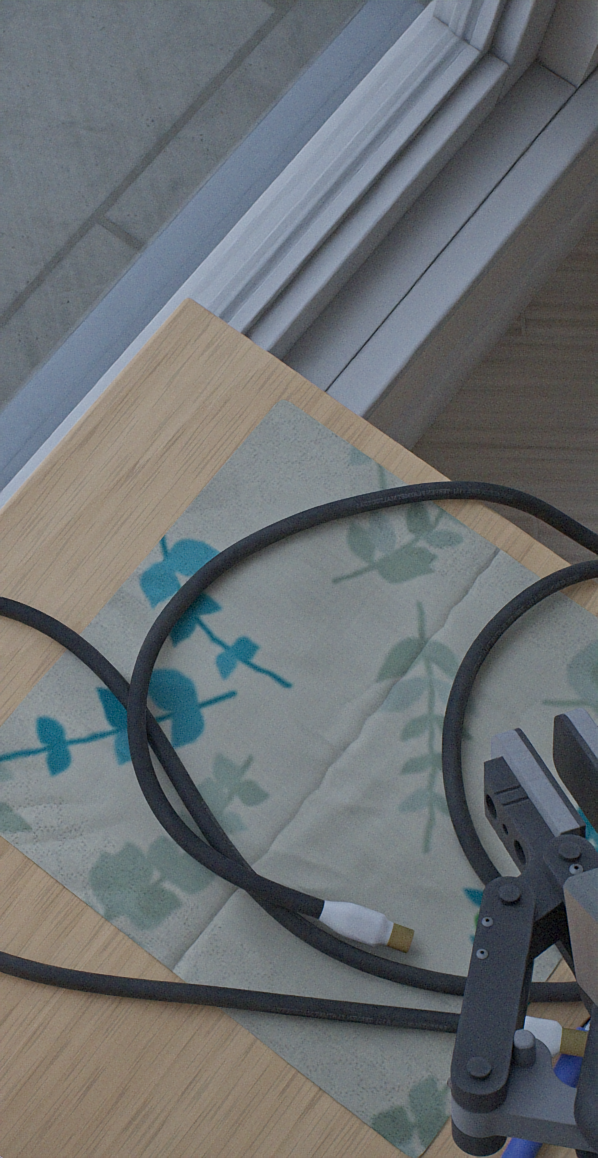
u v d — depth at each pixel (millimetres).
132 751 717
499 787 471
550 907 442
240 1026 698
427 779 728
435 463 1753
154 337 790
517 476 1750
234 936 708
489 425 1766
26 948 706
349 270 1256
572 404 1774
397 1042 695
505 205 1298
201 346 788
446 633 747
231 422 777
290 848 717
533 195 1300
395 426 1633
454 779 720
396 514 764
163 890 713
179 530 760
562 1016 700
